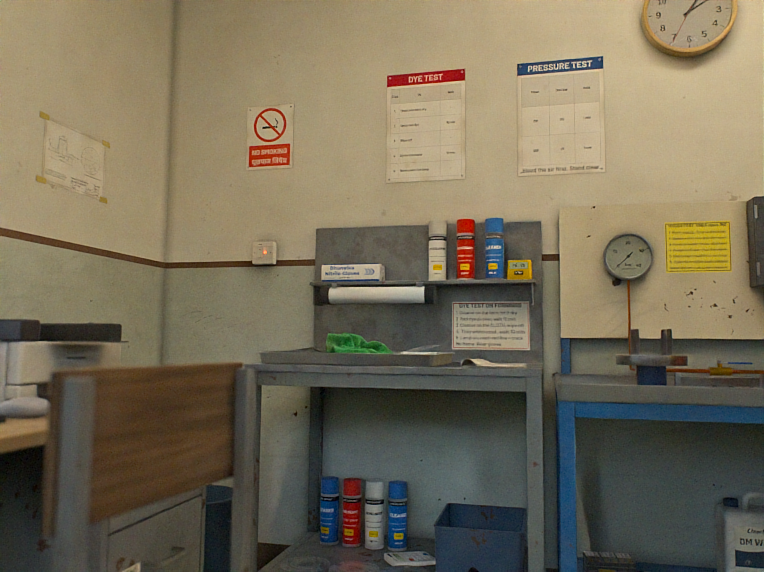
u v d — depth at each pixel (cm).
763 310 211.1
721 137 223.1
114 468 84.0
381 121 253.0
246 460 108.5
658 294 219.1
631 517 219.3
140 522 144.7
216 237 265.6
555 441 227.3
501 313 233.0
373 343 208.7
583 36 237.3
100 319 230.8
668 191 225.7
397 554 208.9
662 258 219.8
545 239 234.2
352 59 258.2
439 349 237.3
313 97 260.8
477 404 234.8
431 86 249.1
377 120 253.4
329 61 260.5
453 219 242.8
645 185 227.6
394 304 242.7
